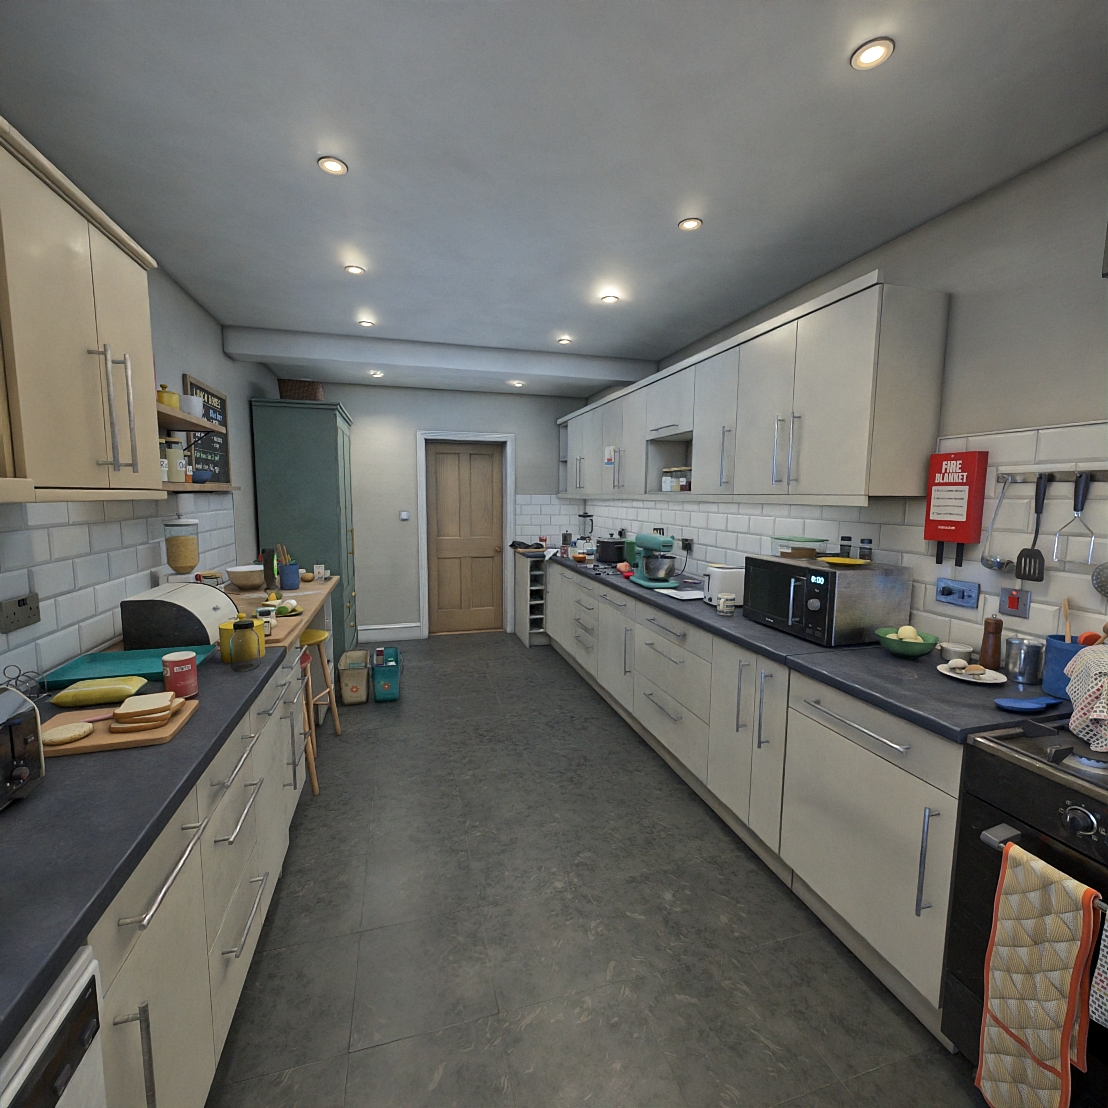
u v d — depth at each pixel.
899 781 1.449
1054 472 1.581
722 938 1.751
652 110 1.394
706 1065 1.361
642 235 2.067
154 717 1.203
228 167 1.653
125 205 1.877
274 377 4.537
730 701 2.198
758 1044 1.414
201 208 1.893
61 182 1.111
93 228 1.264
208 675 1.602
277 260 2.313
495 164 1.628
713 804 2.455
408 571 5.241
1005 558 1.719
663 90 1.325
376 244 2.157
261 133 1.495
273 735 1.785
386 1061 1.365
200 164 1.638
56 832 0.861
